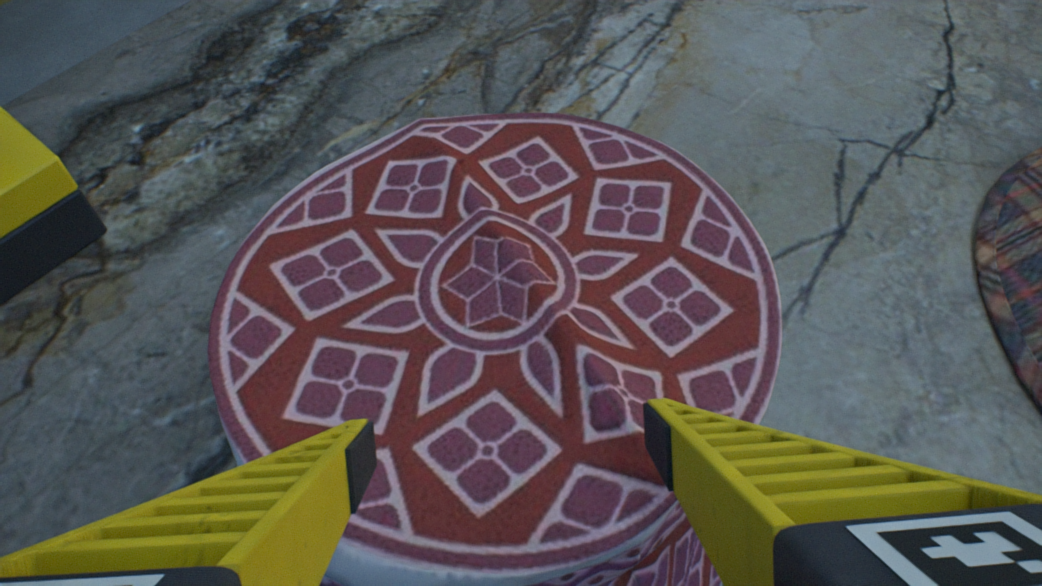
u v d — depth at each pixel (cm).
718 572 10.9
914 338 34.5
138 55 50.0
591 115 44.4
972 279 36.3
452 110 45.2
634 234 24.1
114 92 47.8
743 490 9.6
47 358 35.8
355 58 48.7
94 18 216.6
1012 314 34.1
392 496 19.1
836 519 9.2
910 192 39.8
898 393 32.9
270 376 21.1
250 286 23.1
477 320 22.3
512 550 18.3
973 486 9.2
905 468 10.1
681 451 12.9
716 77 46.1
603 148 26.4
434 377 21.2
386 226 24.7
